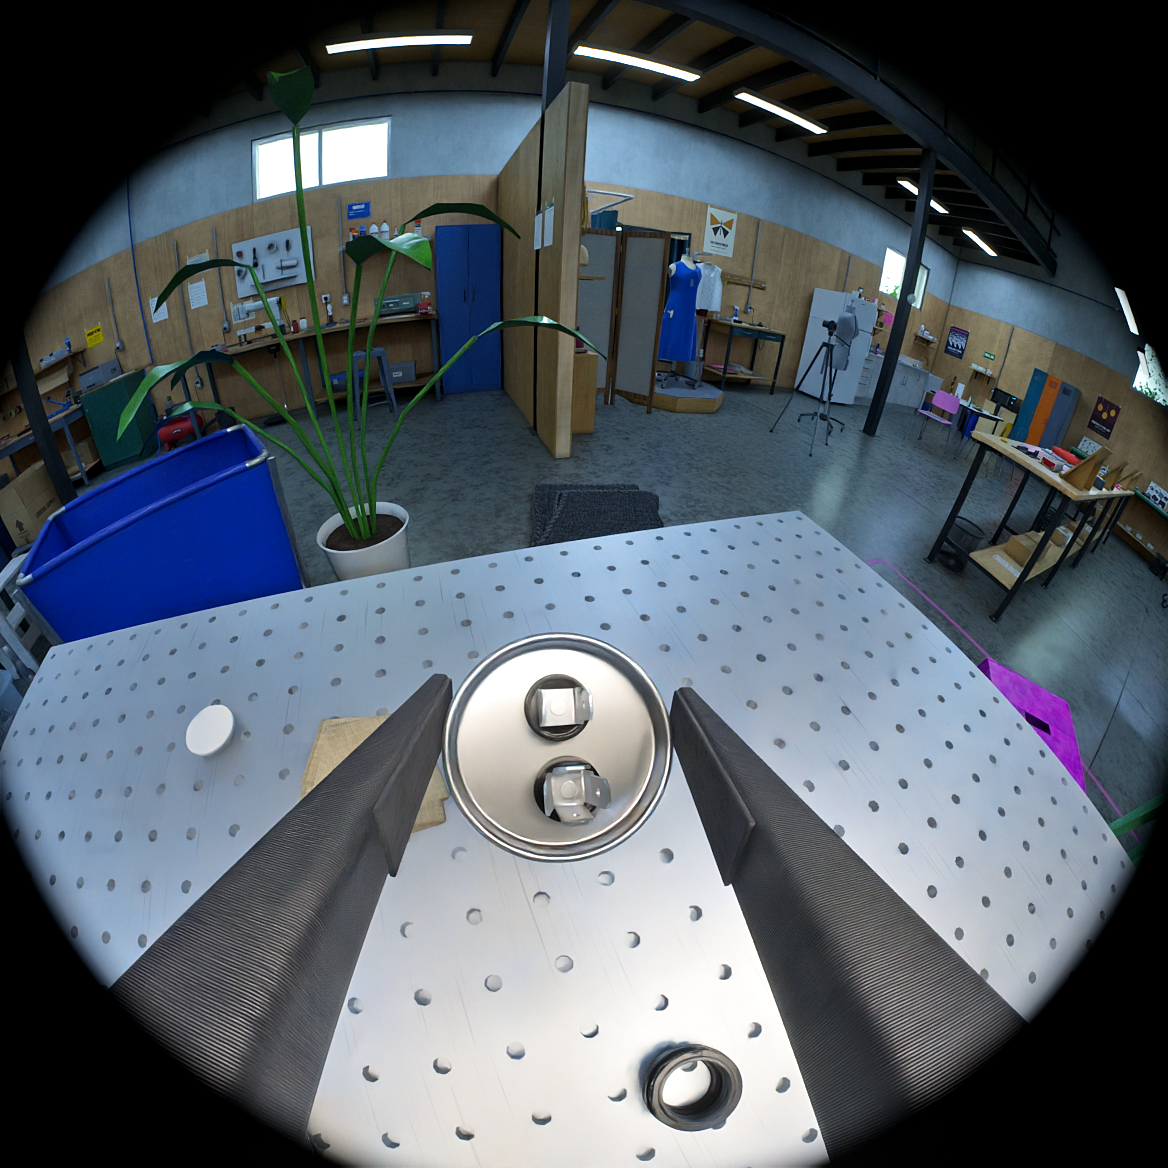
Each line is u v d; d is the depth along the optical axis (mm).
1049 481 1321
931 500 2996
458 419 3526
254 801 289
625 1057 177
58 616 658
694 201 3837
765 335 4708
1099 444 3598
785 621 512
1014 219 2592
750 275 4637
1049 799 285
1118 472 1687
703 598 539
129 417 524
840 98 1935
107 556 744
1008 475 4413
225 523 1017
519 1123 137
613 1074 168
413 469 2678
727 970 229
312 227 2919
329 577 1772
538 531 2036
